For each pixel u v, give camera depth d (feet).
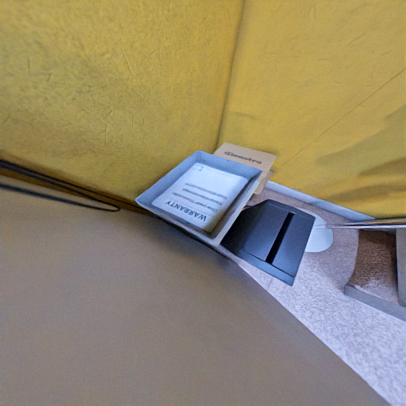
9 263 0.190
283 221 1.069
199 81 0.977
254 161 1.637
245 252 0.949
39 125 0.497
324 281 1.711
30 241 0.251
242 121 1.596
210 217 0.942
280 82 1.097
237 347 0.268
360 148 1.243
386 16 0.666
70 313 0.169
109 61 0.530
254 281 1.176
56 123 0.530
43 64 0.417
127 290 0.260
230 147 1.813
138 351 0.168
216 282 0.595
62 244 0.291
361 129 1.114
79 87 0.513
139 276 0.328
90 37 0.454
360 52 0.792
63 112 0.524
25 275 0.186
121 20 0.483
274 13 0.816
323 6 0.721
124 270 0.319
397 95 0.867
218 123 1.714
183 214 0.959
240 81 1.231
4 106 0.413
